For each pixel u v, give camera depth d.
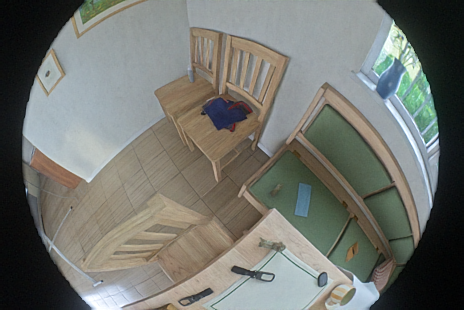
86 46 0.353
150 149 1.301
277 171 0.744
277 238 0.346
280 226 0.363
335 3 0.173
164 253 0.529
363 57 0.261
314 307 0.191
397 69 0.149
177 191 1.126
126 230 0.197
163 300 0.220
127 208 1.009
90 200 0.972
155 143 1.334
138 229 0.233
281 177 0.729
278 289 0.260
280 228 0.360
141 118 1.270
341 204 0.645
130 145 1.316
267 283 0.275
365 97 0.358
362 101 0.382
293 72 0.594
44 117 0.289
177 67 1.157
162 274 0.762
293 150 0.847
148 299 0.209
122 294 0.518
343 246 0.514
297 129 0.709
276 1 0.339
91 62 0.484
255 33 0.571
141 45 0.727
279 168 0.752
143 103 1.168
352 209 0.651
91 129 0.833
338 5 0.172
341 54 0.336
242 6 0.465
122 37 0.550
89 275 0.473
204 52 1.010
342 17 0.205
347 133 0.477
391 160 0.315
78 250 0.603
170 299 0.228
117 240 0.201
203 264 0.520
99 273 0.564
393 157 0.313
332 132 0.549
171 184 1.151
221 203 1.097
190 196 1.112
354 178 0.550
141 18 0.530
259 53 0.610
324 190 0.690
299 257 0.312
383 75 0.230
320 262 0.293
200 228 0.608
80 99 0.583
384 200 0.386
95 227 0.843
